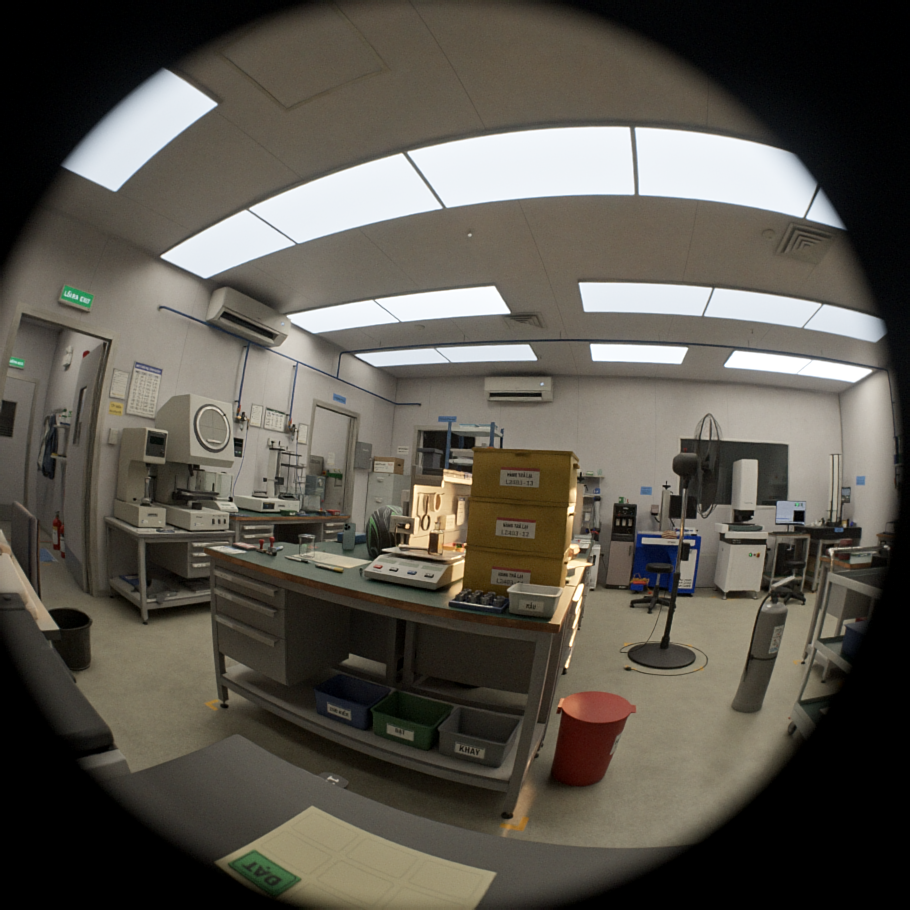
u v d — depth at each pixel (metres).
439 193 2.230
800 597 3.250
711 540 4.906
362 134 1.734
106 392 2.582
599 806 1.038
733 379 4.844
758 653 1.522
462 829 0.163
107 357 2.572
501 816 1.048
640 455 5.461
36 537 0.890
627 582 4.956
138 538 2.326
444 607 1.206
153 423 3.062
